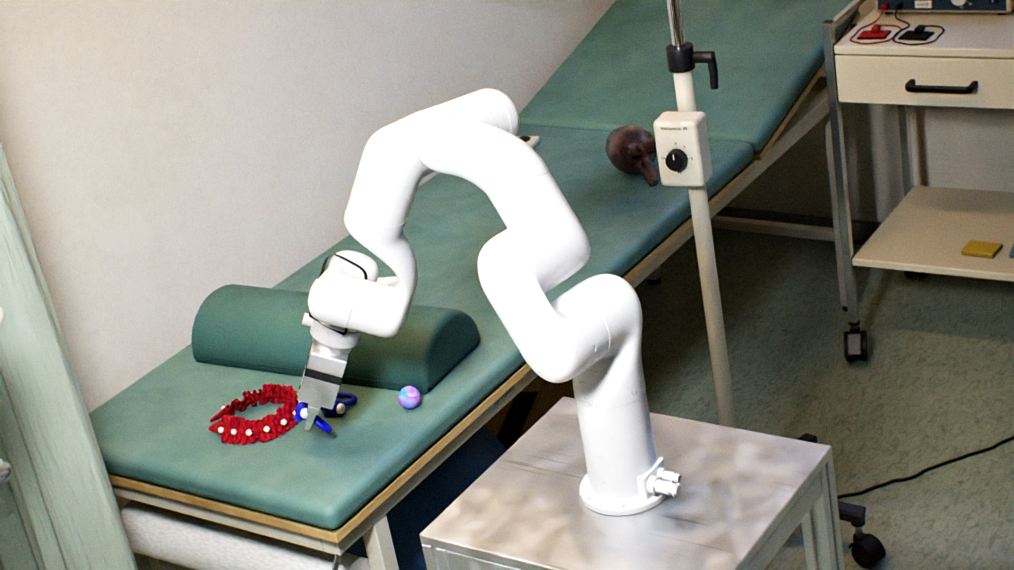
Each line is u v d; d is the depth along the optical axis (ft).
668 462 7.614
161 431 8.955
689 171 9.311
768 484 7.327
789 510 7.210
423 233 10.748
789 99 11.577
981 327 12.584
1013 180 13.170
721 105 11.679
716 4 12.801
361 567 8.527
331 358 8.165
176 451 8.733
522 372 9.234
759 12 12.518
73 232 9.269
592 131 11.874
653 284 14.125
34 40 8.914
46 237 9.121
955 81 11.097
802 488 7.299
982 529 10.380
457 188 11.339
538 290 6.772
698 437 7.763
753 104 11.570
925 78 11.198
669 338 13.230
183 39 9.778
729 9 12.684
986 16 11.444
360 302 7.804
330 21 10.810
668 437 7.805
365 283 7.864
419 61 11.615
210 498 8.503
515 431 11.819
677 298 13.825
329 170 10.964
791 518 7.253
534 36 12.740
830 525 7.603
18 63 8.846
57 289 9.223
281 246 10.666
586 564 7.019
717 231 14.859
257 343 9.340
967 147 13.259
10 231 7.487
